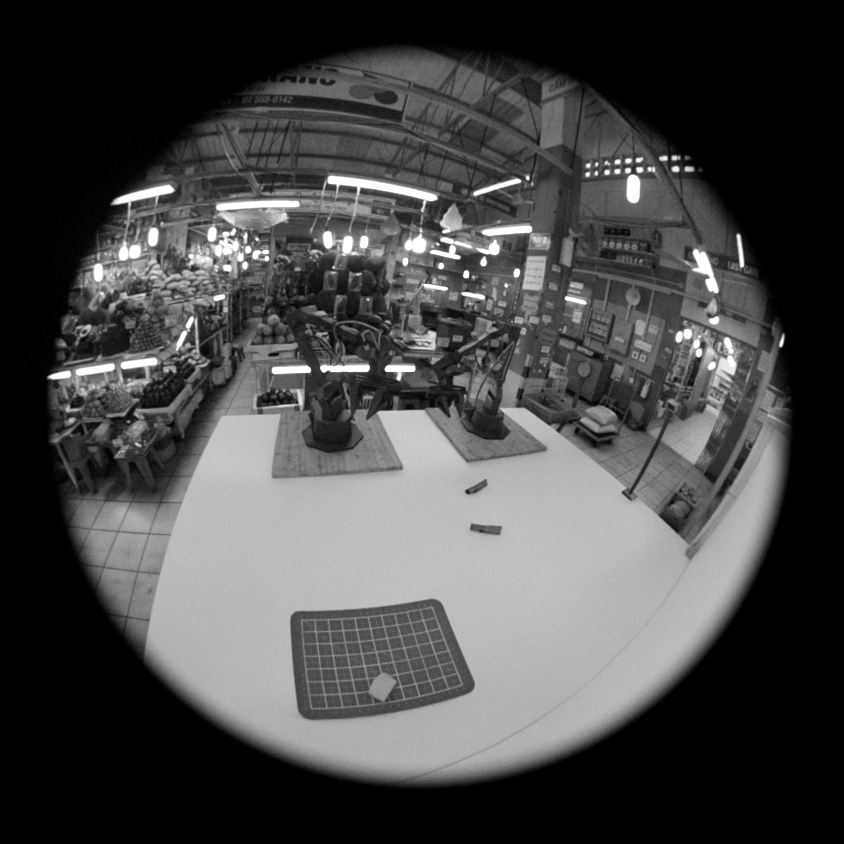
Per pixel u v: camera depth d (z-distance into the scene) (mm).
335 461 820
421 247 2639
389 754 179
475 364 2735
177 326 1889
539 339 2091
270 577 444
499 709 258
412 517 687
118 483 1195
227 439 826
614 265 3854
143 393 1478
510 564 574
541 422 1370
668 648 154
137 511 1099
